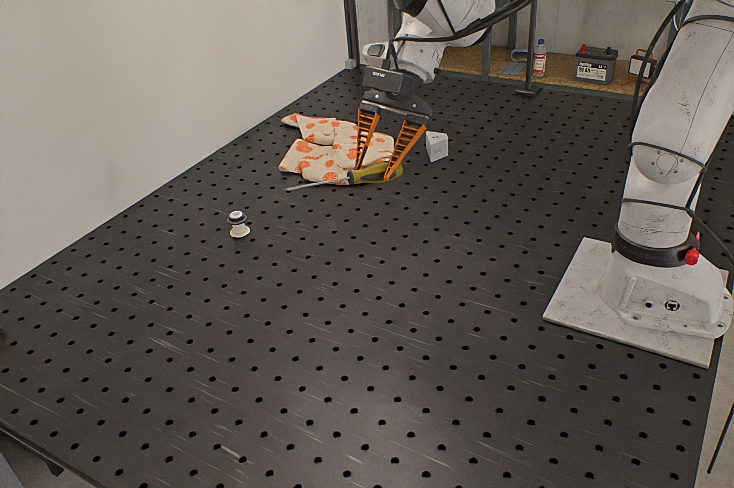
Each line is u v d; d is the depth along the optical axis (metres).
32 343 1.182
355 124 1.839
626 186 1.049
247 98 1.845
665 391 0.989
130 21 1.441
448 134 1.769
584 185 1.500
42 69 1.288
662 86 0.900
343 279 1.273
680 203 0.997
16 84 1.250
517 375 1.036
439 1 0.965
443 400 1.005
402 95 1.030
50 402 1.059
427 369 1.061
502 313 1.159
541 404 0.985
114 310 1.253
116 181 1.514
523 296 1.193
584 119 1.786
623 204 1.062
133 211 1.547
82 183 1.434
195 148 1.713
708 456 1.865
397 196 1.518
